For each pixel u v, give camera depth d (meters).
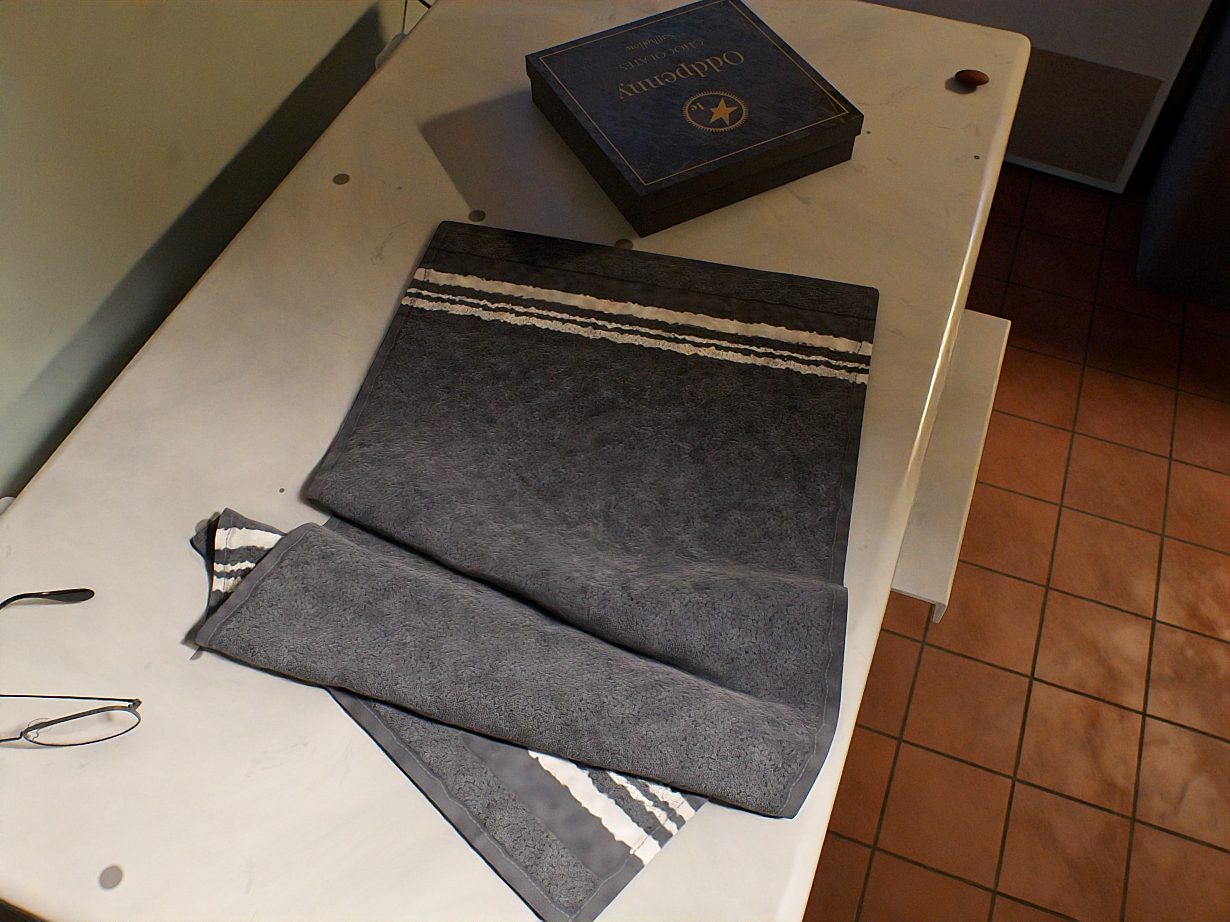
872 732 1.441
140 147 0.827
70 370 0.825
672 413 0.682
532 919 0.509
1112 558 1.593
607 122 0.794
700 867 0.523
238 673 0.585
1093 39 1.854
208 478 0.661
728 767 0.528
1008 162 2.122
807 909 1.311
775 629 0.569
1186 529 1.621
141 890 0.519
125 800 0.545
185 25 0.834
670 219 0.781
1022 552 1.601
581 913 0.507
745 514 0.636
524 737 0.545
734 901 0.513
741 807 0.539
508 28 0.939
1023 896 1.315
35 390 0.797
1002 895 1.317
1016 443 1.719
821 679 0.564
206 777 0.551
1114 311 1.885
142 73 0.806
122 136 0.805
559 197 0.809
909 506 0.651
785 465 0.656
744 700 0.553
